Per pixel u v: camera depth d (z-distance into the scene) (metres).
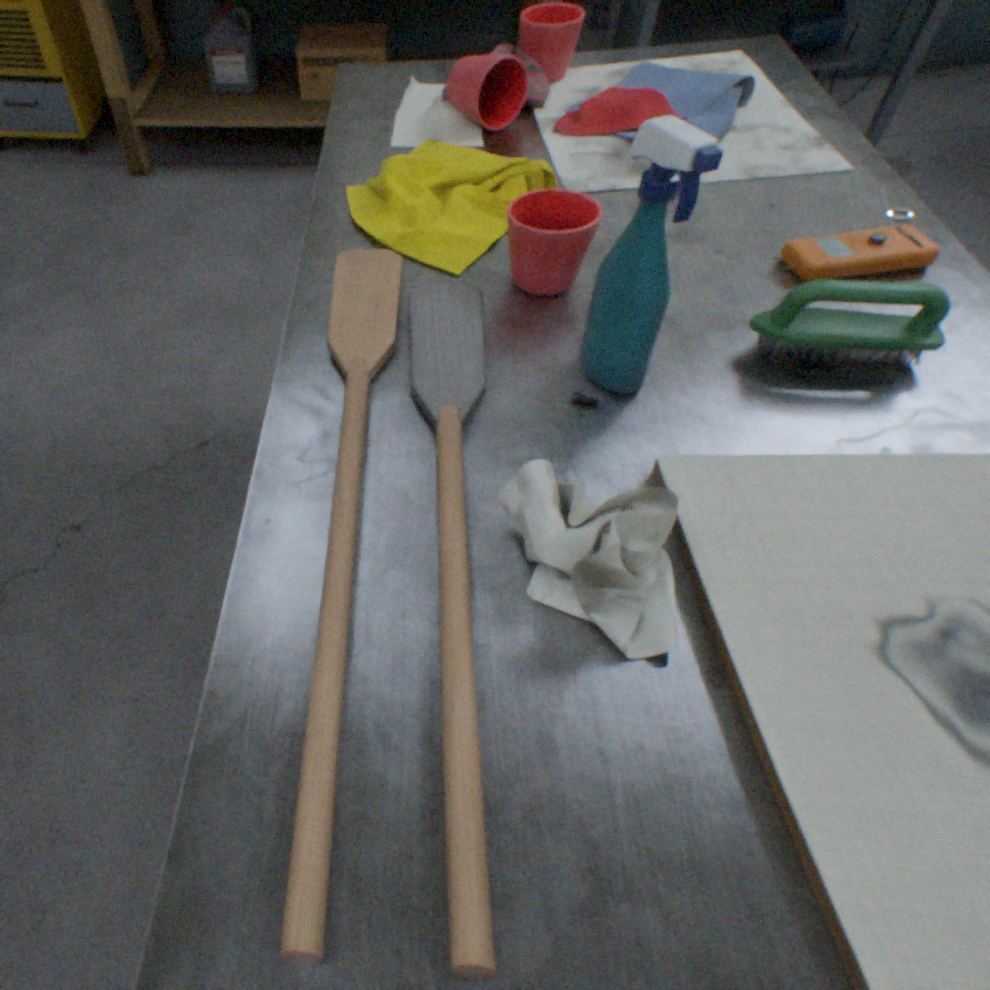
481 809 0.537
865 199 1.108
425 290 0.978
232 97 3.256
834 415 0.819
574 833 0.545
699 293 0.980
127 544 1.887
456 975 0.494
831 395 0.840
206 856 0.543
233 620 0.670
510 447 0.804
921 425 0.804
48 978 1.298
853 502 0.710
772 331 0.865
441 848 0.540
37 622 1.745
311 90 3.182
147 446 2.127
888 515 0.699
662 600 0.647
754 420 0.818
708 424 0.817
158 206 3.091
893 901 0.501
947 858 0.517
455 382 0.848
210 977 0.499
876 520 0.696
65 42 3.218
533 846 0.539
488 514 0.742
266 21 3.468
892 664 0.602
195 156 3.393
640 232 0.755
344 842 0.545
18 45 3.142
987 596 0.643
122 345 2.458
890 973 0.478
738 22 3.398
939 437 0.792
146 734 1.551
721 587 0.651
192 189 3.183
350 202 1.185
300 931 0.489
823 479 0.730
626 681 0.619
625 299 0.782
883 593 0.645
